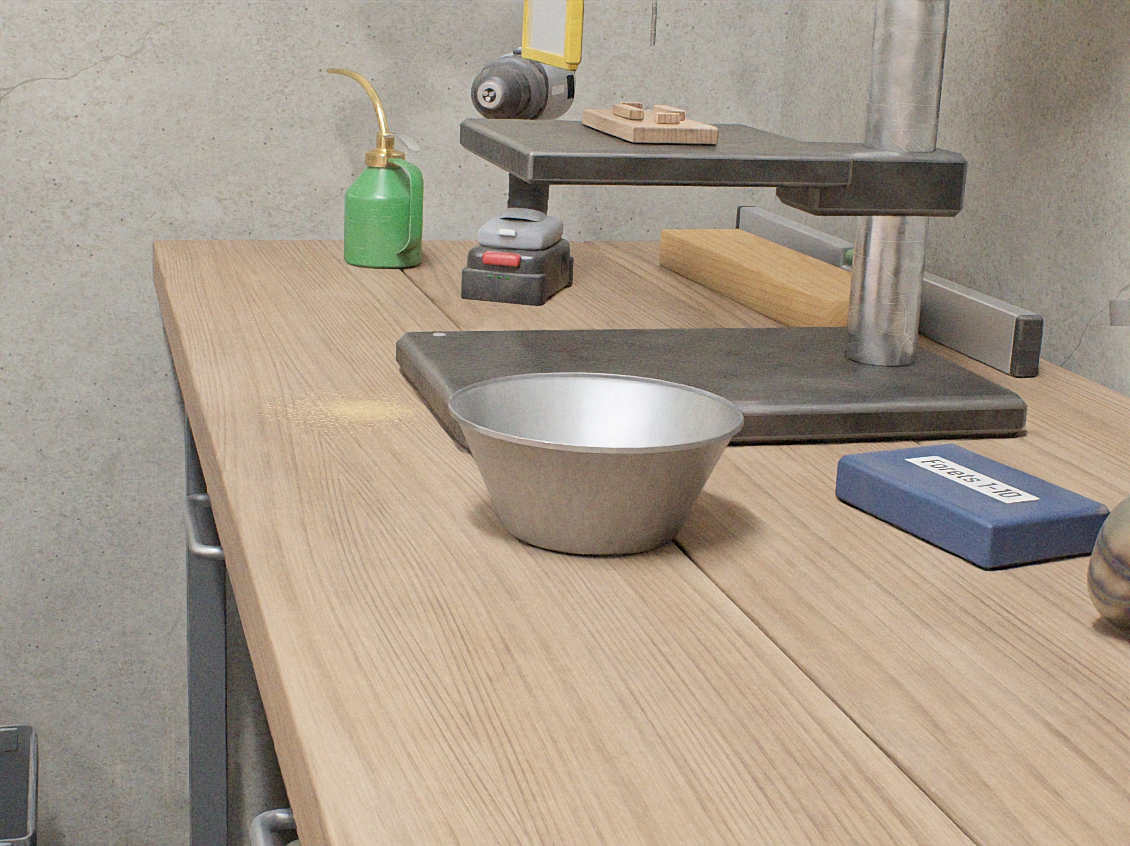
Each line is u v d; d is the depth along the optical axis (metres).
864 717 0.745
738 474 1.092
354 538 0.940
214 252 1.778
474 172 1.944
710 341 1.326
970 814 0.663
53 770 1.994
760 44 1.993
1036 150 1.489
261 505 0.988
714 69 1.987
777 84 2.011
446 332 1.314
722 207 2.032
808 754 0.708
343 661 0.778
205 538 1.862
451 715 0.728
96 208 1.846
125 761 2.014
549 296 1.622
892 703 0.761
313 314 1.502
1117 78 1.369
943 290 1.493
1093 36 1.400
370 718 0.722
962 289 1.482
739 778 0.684
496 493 0.934
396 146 1.913
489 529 0.965
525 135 1.163
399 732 0.710
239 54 1.844
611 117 1.188
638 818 0.648
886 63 1.221
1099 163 1.397
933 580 0.918
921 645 0.828
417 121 1.912
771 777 0.686
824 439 1.170
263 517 0.967
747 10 1.979
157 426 1.923
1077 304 1.434
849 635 0.836
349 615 0.832
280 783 2.073
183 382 1.373
